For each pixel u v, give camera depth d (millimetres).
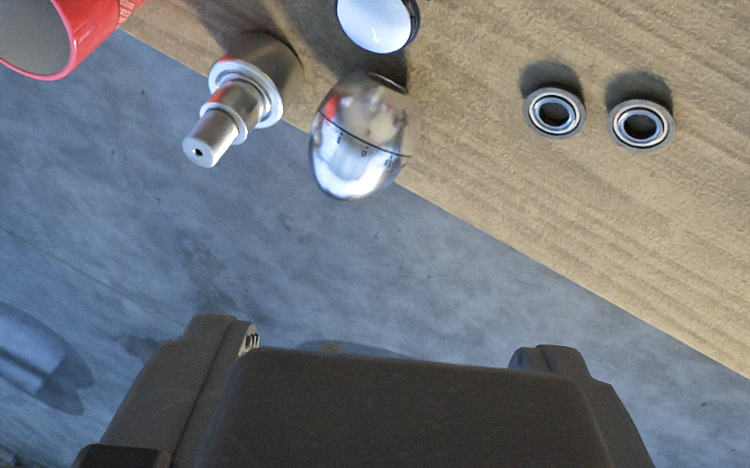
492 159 475
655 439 2179
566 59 407
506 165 474
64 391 3786
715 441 2081
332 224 2059
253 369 66
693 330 512
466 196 505
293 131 1865
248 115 451
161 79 1916
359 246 2081
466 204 511
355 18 374
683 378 1950
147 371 117
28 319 3322
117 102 2047
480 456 58
